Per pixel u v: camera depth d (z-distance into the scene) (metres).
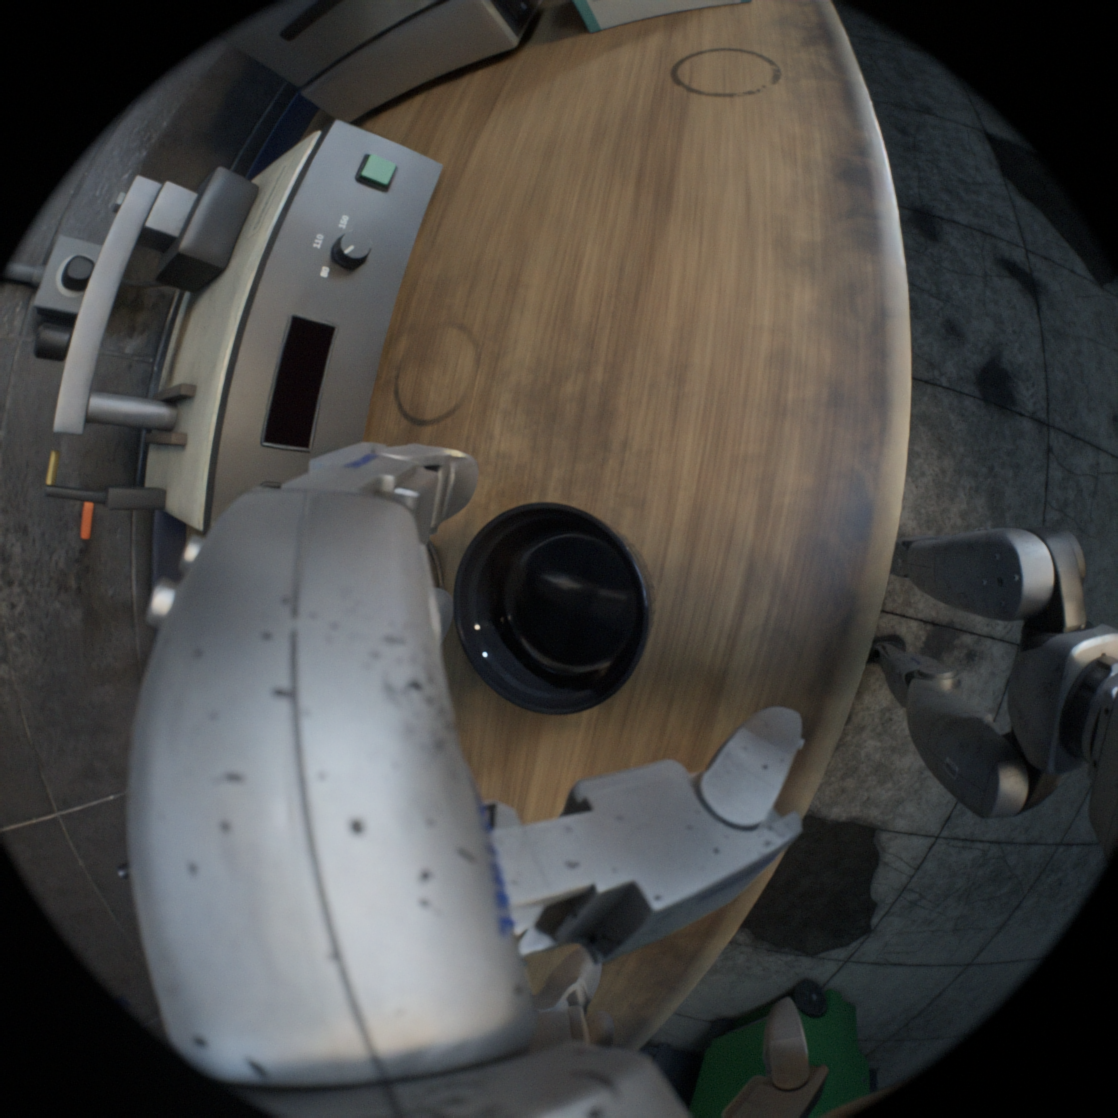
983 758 0.283
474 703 0.242
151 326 0.318
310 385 0.223
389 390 0.260
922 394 0.783
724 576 0.184
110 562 0.342
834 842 0.900
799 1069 0.063
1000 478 0.703
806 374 0.164
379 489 0.087
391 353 0.259
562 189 0.204
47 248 0.146
